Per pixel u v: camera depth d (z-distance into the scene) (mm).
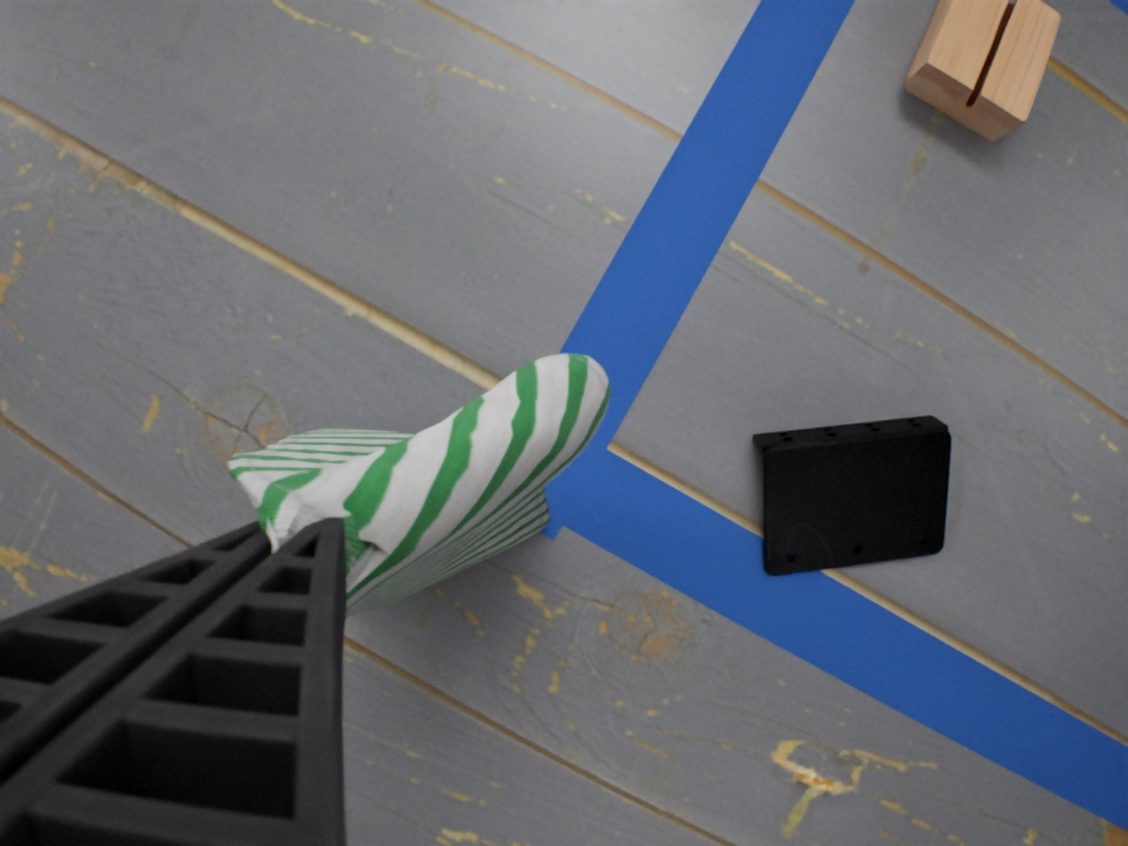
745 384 340
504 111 341
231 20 342
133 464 343
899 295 339
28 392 343
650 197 340
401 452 129
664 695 340
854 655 339
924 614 339
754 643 340
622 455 340
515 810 341
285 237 342
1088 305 338
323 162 342
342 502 115
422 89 341
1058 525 338
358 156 342
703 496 340
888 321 339
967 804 339
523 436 143
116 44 343
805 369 339
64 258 343
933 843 339
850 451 321
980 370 339
